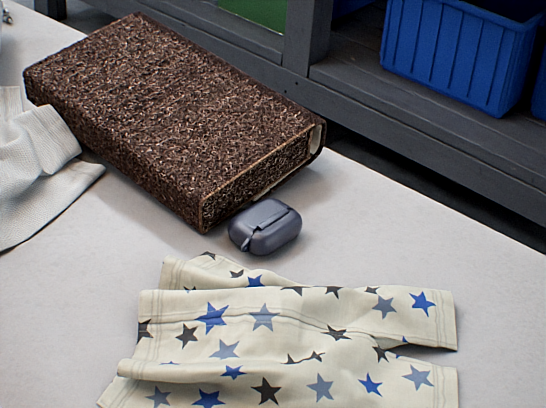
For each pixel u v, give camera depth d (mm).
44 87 842
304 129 814
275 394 605
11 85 954
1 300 682
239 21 2464
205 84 856
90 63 871
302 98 2337
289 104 840
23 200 780
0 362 630
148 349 648
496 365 666
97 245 746
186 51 894
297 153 831
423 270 752
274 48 2342
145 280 715
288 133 809
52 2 2969
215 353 630
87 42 895
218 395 620
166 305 660
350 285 730
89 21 3053
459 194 2360
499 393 643
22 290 693
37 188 801
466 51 2094
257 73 2408
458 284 740
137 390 618
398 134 2171
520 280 750
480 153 2034
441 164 2122
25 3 3154
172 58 883
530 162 1986
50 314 675
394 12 2180
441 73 2174
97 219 774
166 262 699
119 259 734
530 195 1984
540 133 2097
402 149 2184
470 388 645
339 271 743
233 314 645
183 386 625
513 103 2158
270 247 739
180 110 822
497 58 2043
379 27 2506
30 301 684
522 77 2128
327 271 742
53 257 729
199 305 654
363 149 2502
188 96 838
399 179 2395
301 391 597
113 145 796
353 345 642
